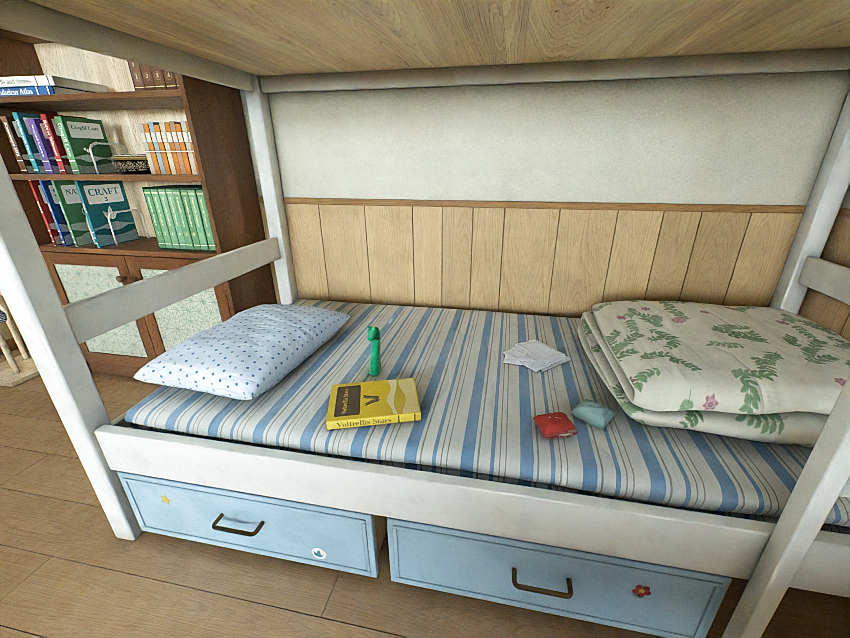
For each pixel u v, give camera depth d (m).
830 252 1.263
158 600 0.921
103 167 1.573
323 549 0.933
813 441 0.773
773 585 0.658
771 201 1.308
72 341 0.872
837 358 0.855
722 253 1.395
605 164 1.362
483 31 0.936
